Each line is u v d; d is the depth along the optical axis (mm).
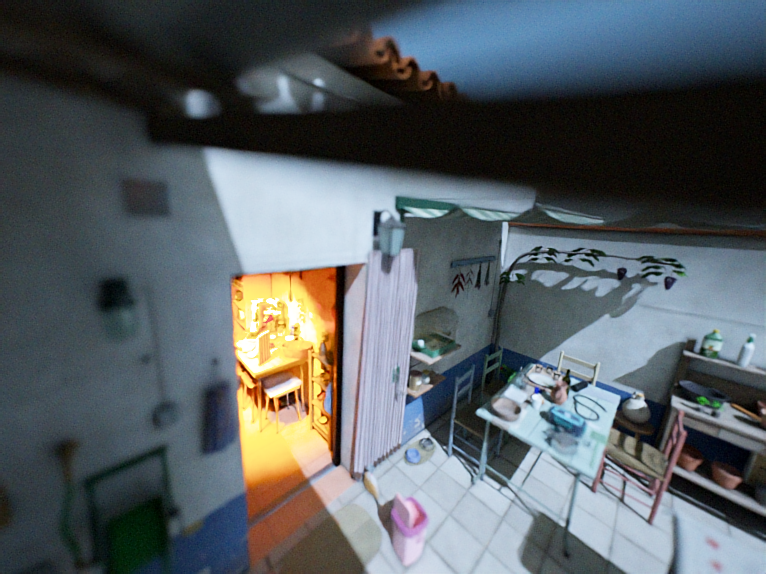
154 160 1135
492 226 3344
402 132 217
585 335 3201
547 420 2292
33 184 947
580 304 3202
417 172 211
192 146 670
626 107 126
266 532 2060
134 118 1075
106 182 1055
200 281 1332
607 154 132
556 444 1985
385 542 2035
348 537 2046
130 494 1309
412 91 206
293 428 3062
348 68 1901
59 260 1015
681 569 1331
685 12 113
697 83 112
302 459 2679
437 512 2261
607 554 2071
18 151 917
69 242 1022
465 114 179
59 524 1166
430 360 2396
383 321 2172
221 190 1319
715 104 110
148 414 1291
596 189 136
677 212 119
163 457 1331
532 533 2158
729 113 108
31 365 1022
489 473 2637
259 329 3716
